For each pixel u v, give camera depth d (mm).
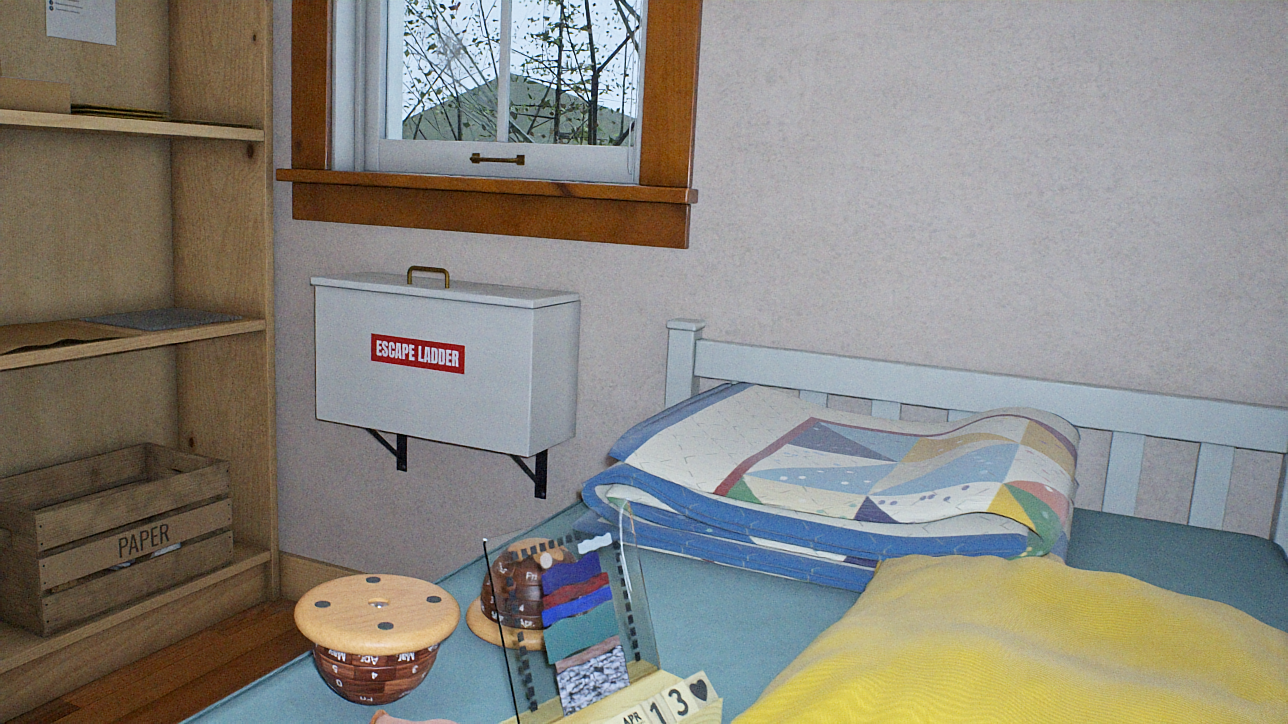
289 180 1958
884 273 1563
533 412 1675
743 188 1636
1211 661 665
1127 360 1437
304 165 1977
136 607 1820
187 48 2028
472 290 1716
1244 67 1323
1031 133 1447
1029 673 630
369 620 735
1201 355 1396
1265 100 1319
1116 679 633
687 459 1130
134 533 1813
